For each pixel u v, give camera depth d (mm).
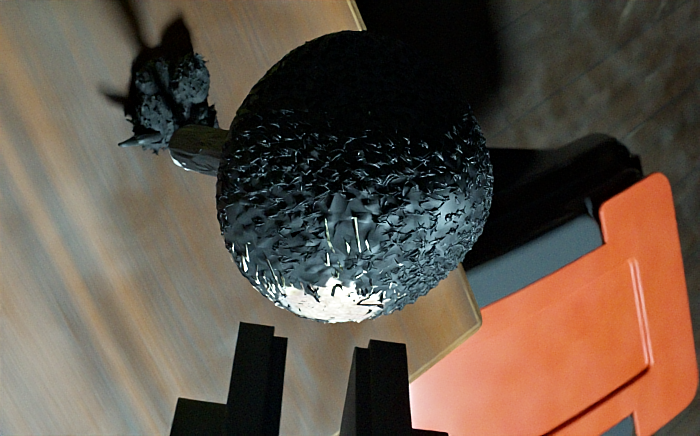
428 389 991
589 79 1715
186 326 378
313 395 407
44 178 347
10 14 335
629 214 1070
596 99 1727
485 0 1597
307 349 403
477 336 993
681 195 1850
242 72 378
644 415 1113
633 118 1772
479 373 1008
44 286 351
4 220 342
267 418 158
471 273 982
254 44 379
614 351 1086
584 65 1707
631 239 1075
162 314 373
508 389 1024
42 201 347
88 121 352
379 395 165
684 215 1860
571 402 1063
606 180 1099
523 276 1006
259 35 380
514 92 1642
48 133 346
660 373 1121
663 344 1119
